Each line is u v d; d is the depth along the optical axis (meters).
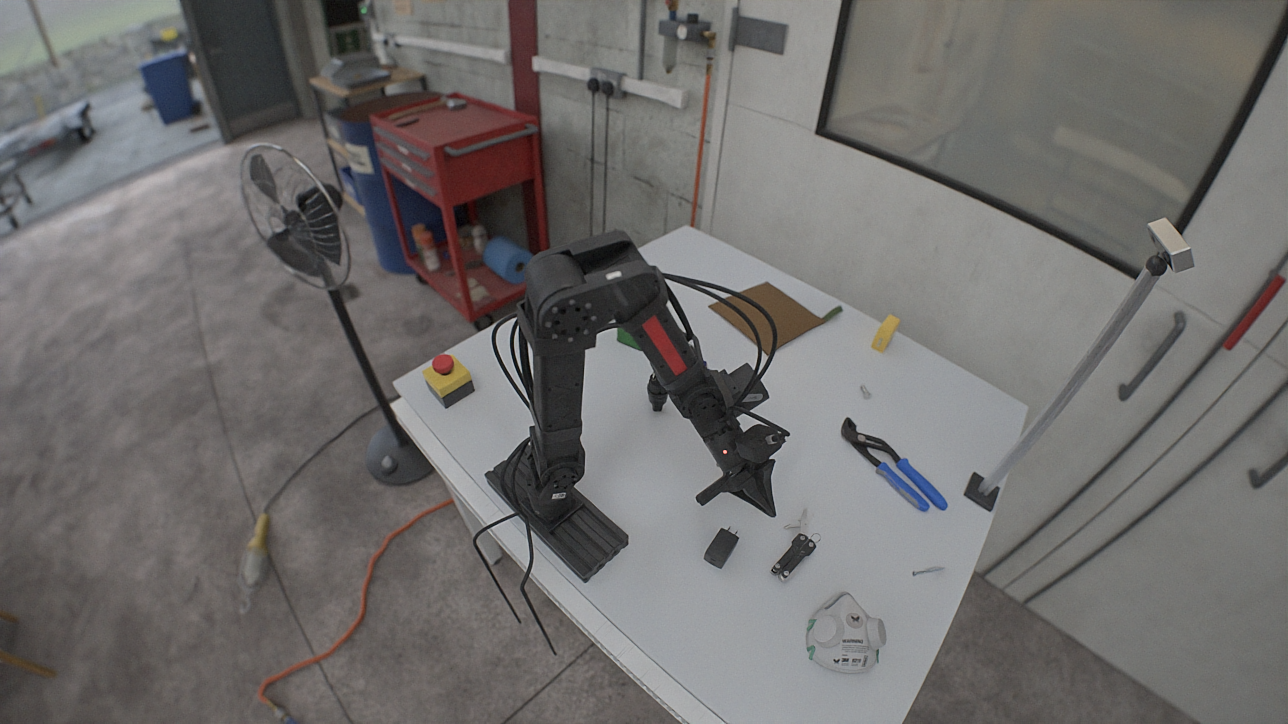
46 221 3.137
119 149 4.697
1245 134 0.547
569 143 1.907
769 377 0.988
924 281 1.188
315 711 1.039
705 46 1.279
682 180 1.602
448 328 2.258
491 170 1.823
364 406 1.869
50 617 0.975
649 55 1.425
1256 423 0.701
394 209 2.188
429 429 0.837
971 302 1.120
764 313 0.551
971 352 1.179
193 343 2.046
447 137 1.720
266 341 2.102
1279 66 0.456
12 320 2.038
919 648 0.598
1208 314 0.719
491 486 0.750
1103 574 1.120
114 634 1.019
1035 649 1.274
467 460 0.794
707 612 0.638
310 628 1.208
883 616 0.636
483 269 2.396
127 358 1.917
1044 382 1.062
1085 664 1.215
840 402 0.948
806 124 1.203
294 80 4.652
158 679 0.972
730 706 0.545
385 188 2.213
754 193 1.431
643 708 1.175
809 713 0.538
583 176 1.949
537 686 1.194
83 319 2.109
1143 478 0.948
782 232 1.431
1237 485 0.767
